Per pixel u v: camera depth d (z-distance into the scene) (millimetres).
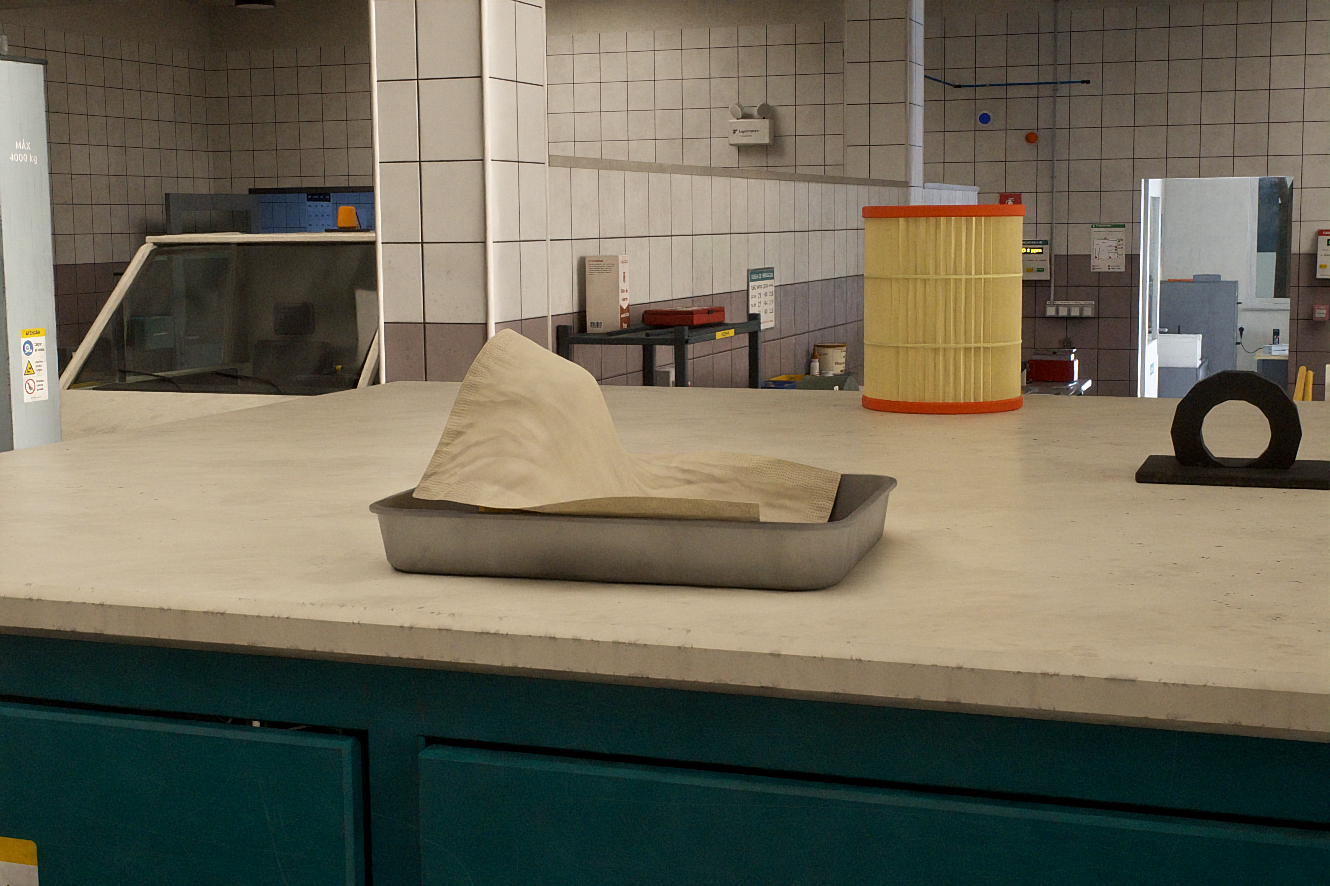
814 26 12010
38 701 1731
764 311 6622
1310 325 11163
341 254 10006
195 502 1527
